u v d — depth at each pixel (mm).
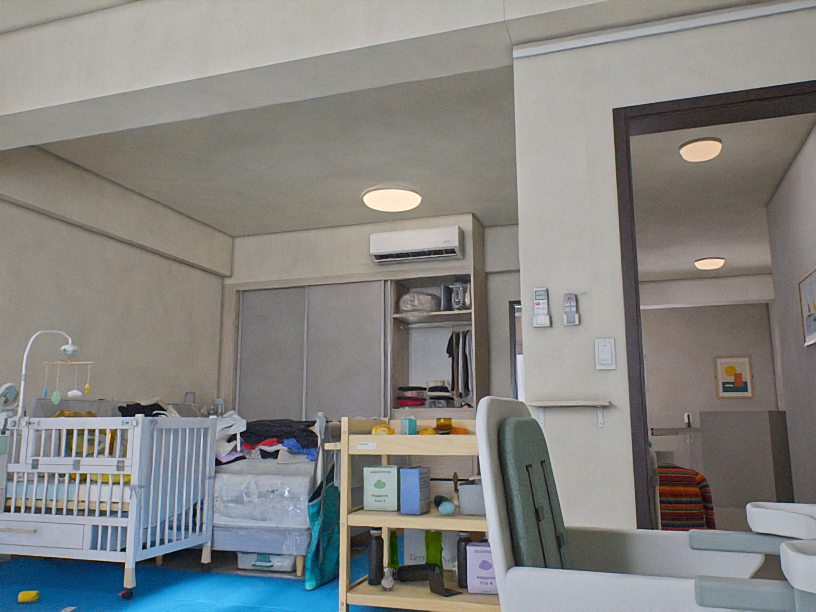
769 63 2561
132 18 3348
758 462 7070
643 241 6417
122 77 3306
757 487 7049
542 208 2746
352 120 4687
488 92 4298
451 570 3358
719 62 2619
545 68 2839
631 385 2517
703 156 4157
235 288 7485
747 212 5542
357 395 6852
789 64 2538
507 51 2942
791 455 5028
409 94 4320
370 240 6812
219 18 3175
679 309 9449
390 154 5282
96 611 3259
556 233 2711
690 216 5644
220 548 4154
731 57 2608
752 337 9102
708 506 4372
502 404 929
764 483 7004
